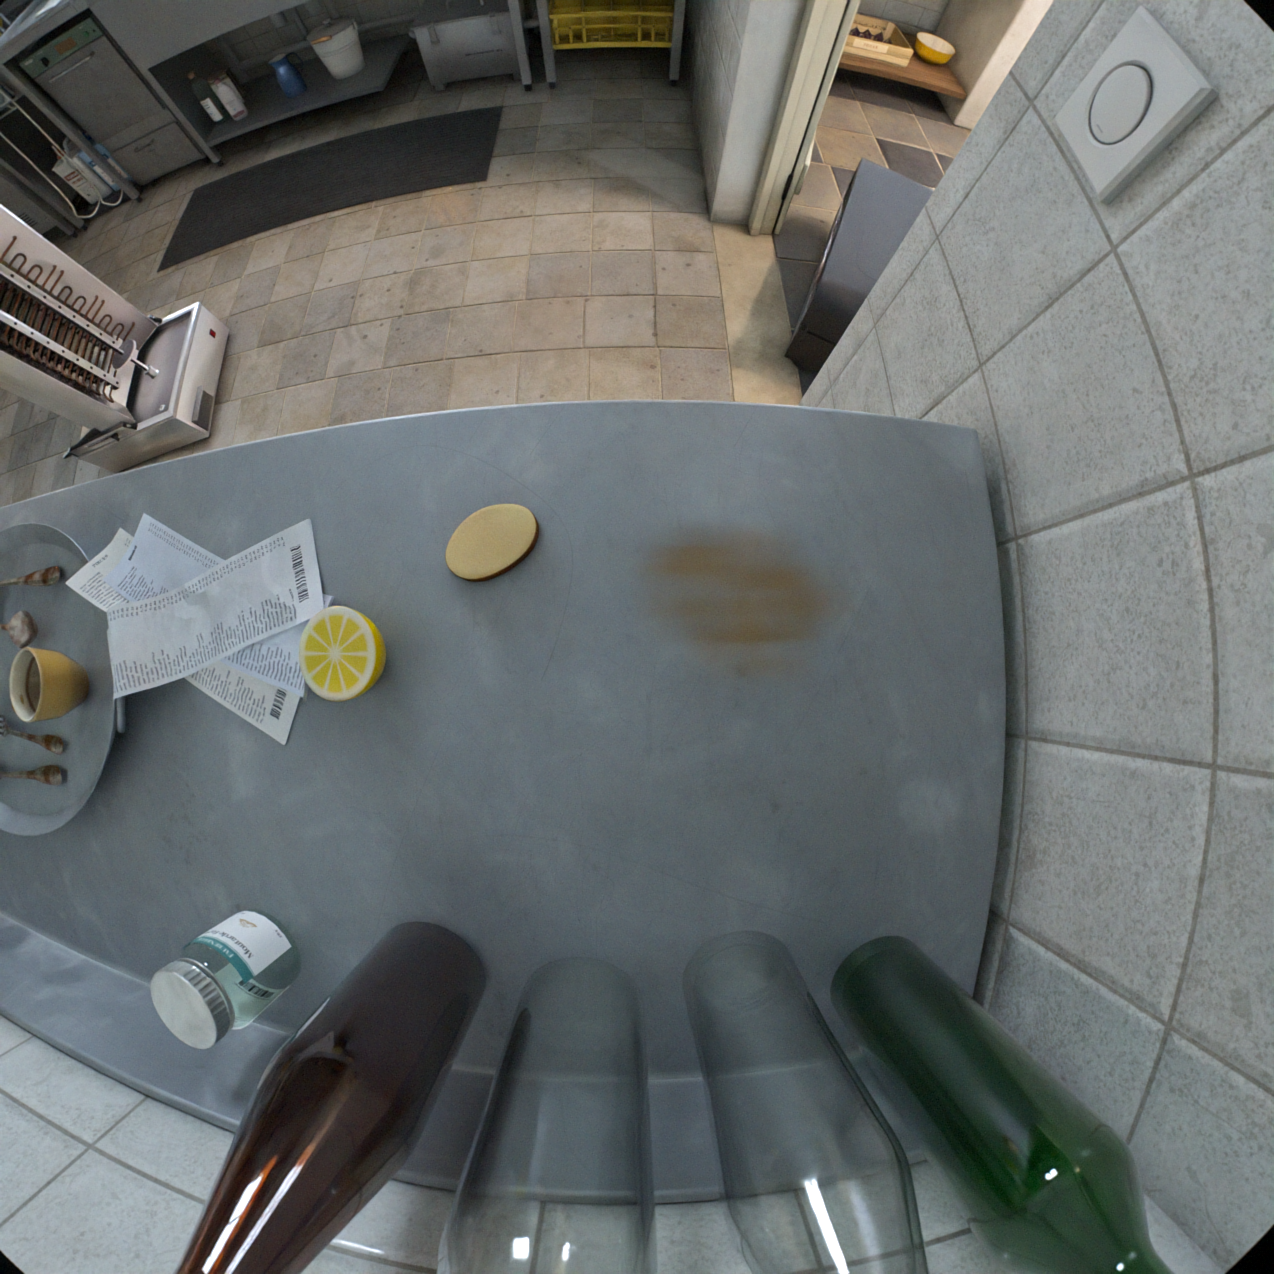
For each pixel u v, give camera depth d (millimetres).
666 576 303
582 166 1329
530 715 297
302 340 1280
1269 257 89
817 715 297
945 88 1223
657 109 1361
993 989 278
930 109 1387
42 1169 100
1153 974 152
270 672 298
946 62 1198
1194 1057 113
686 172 1325
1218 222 105
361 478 310
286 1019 278
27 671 255
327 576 305
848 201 946
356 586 304
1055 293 221
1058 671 264
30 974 223
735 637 300
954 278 322
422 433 312
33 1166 99
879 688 298
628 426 311
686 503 307
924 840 289
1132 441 190
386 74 1242
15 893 281
